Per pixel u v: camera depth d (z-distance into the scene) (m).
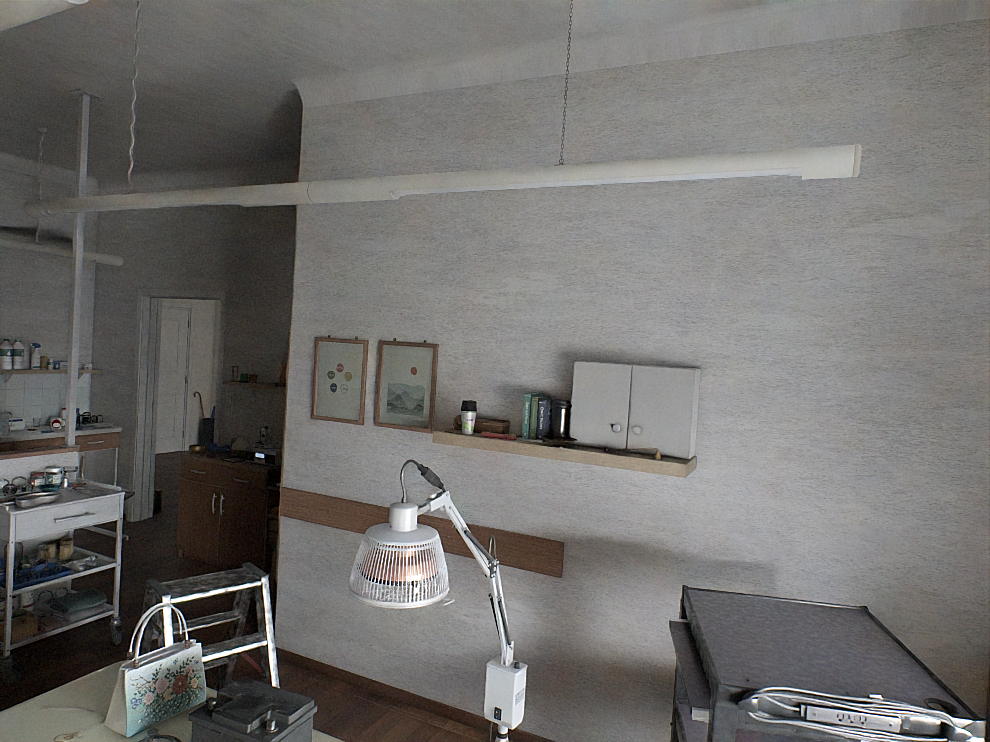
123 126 4.479
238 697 1.714
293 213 5.171
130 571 4.800
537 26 2.732
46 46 3.244
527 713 3.001
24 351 5.732
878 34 2.394
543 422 2.791
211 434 9.710
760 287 2.569
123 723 1.821
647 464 2.502
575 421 2.740
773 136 2.548
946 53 2.304
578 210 2.893
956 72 2.291
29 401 5.790
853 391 2.430
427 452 3.233
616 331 2.819
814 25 2.473
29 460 3.705
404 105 3.290
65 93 3.899
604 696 2.843
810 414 2.492
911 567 2.351
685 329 2.693
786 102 2.528
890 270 2.378
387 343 3.313
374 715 3.158
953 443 2.296
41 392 5.875
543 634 2.967
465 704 3.141
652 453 2.601
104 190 6.180
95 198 2.736
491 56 3.012
